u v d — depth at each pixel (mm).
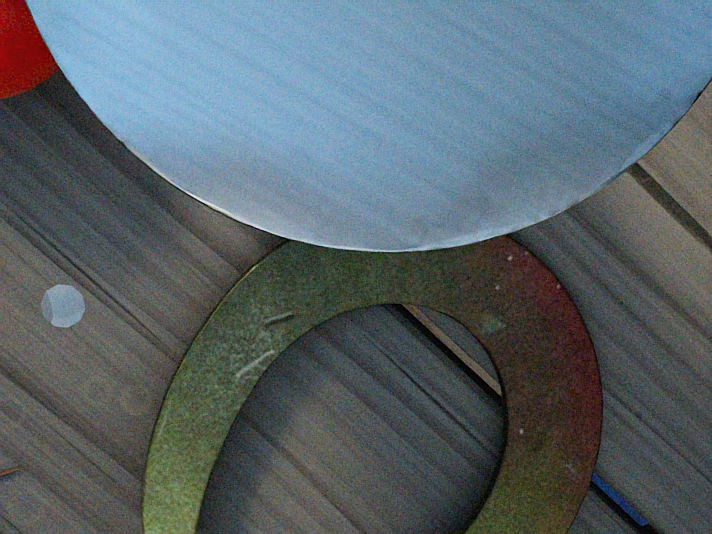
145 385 326
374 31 143
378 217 146
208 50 143
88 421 326
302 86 144
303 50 143
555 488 326
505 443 325
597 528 339
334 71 144
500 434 333
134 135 143
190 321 324
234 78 143
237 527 332
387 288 317
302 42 143
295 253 314
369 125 145
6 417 324
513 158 146
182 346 325
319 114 144
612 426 335
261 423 329
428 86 145
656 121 147
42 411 325
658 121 147
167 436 312
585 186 147
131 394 326
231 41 143
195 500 314
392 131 145
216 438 314
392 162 146
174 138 144
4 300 320
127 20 142
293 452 330
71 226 319
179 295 323
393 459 332
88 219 319
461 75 145
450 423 332
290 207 146
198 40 142
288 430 330
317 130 145
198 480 314
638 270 330
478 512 325
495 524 325
